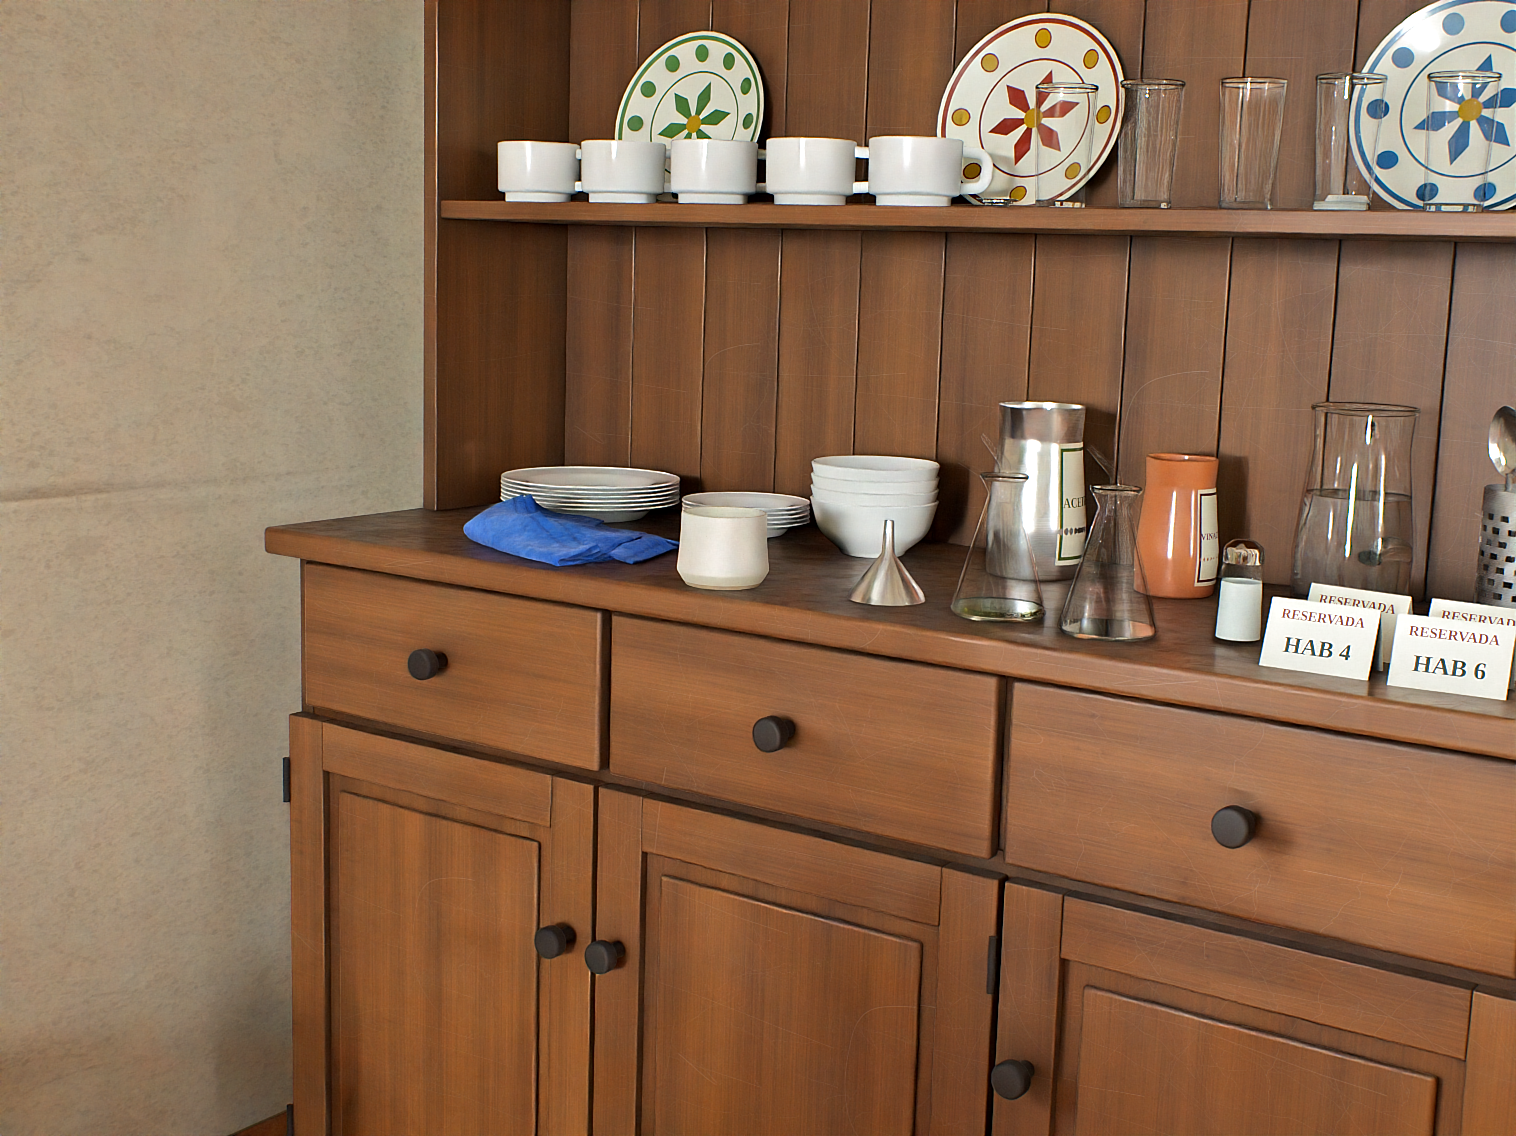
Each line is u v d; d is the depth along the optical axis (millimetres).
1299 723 1443
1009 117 1995
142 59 2085
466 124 2215
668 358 2312
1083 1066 1601
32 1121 2133
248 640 2302
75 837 2133
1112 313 1974
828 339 2177
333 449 2378
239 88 2196
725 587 1777
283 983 2416
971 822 1634
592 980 1912
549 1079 1958
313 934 2143
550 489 2178
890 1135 1724
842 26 2119
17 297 1996
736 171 2017
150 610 2180
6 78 1955
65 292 2041
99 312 2079
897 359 2128
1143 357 1960
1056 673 1554
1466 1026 1409
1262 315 1884
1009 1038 1636
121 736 2167
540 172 2151
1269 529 1905
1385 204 1803
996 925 1633
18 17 1958
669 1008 1857
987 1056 1651
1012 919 1621
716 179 2011
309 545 2051
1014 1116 1643
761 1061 1799
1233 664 1512
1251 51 1859
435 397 2229
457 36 2187
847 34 2116
